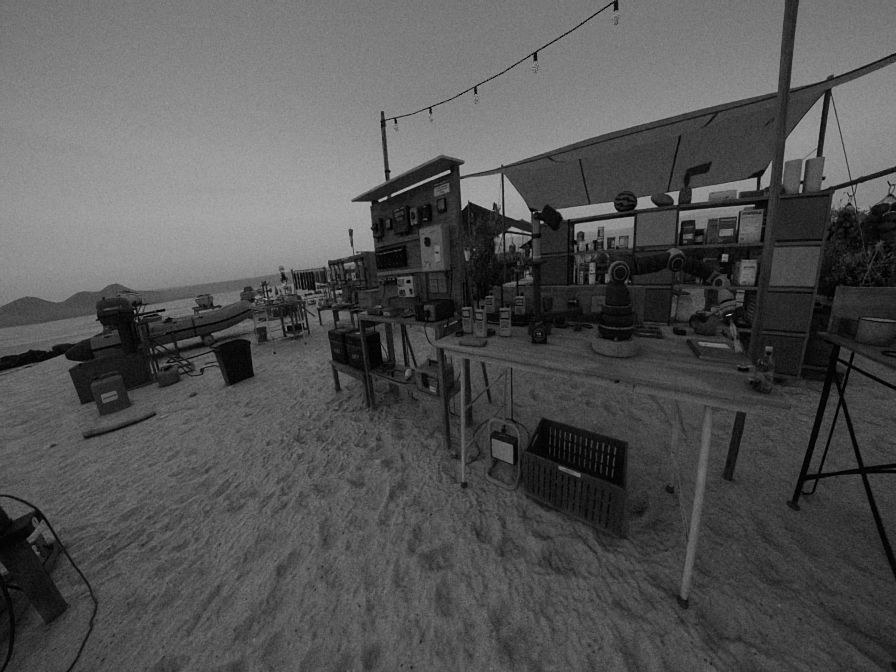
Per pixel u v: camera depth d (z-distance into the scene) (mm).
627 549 1022
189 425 2289
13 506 1380
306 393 2808
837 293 848
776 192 941
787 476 1183
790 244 1766
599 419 1899
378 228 2116
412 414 2225
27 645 778
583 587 920
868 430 1355
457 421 2066
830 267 5228
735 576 848
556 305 1484
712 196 2067
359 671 750
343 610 914
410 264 2013
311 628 859
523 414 2071
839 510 968
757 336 1072
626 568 956
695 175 3742
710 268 779
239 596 949
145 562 1054
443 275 1777
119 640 780
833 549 843
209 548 1140
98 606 875
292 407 2516
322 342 5021
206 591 958
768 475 1215
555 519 1199
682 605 801
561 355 962
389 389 2734
